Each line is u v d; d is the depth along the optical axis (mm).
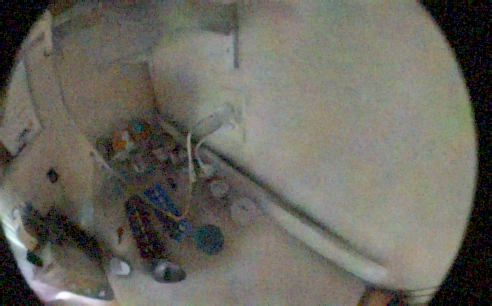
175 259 242
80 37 54
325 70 121
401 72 53
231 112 262
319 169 196
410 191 83
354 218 175
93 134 480
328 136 161
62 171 368
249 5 124
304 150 201
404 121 73
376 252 146
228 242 277
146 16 82
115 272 184
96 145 447
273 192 316
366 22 51
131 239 263
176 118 558
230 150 363
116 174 115
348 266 178
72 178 431
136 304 139
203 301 176
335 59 105
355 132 130
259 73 188
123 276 184
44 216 216
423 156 60
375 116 102
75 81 291
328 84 128
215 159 380
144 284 184
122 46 217
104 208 320
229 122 287
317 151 185
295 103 174
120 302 127
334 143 159
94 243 555
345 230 199
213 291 195
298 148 208
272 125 224
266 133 243
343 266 190
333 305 132
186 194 377
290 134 207
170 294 179
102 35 94
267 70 176
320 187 209
